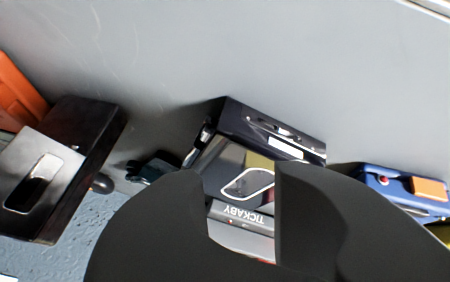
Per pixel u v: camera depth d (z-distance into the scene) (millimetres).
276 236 123
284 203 96
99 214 435
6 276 362
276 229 122
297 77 132
